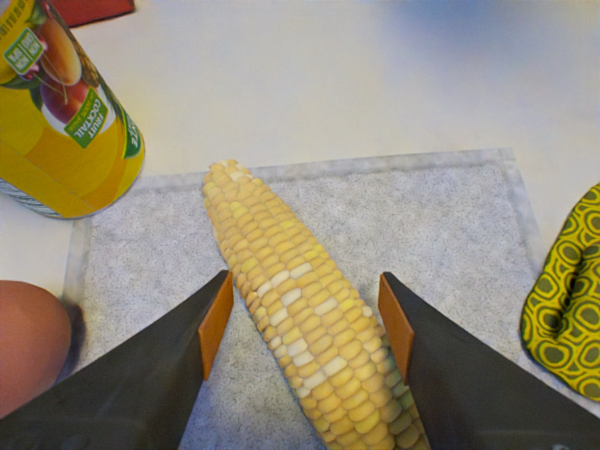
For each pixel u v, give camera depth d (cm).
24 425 7.1
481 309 17.3
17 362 12.7
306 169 19.9
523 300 17.4
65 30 13.6
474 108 21.4
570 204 19.3
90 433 6.9
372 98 21.7
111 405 7.5
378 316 17.2
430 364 9.1
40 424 7.1
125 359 9.1
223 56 22.8
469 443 6.9
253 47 23.0
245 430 15.7
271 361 16.6
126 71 22.5
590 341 15.4
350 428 11.9
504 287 17.7
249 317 17.3
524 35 23.2
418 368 9.9
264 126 21.1
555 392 7.9
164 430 8.1
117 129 17.1
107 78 22.3
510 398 7.7
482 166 19.9
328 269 14.0
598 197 19.0
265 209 15.0
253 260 14.1
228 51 23.0
